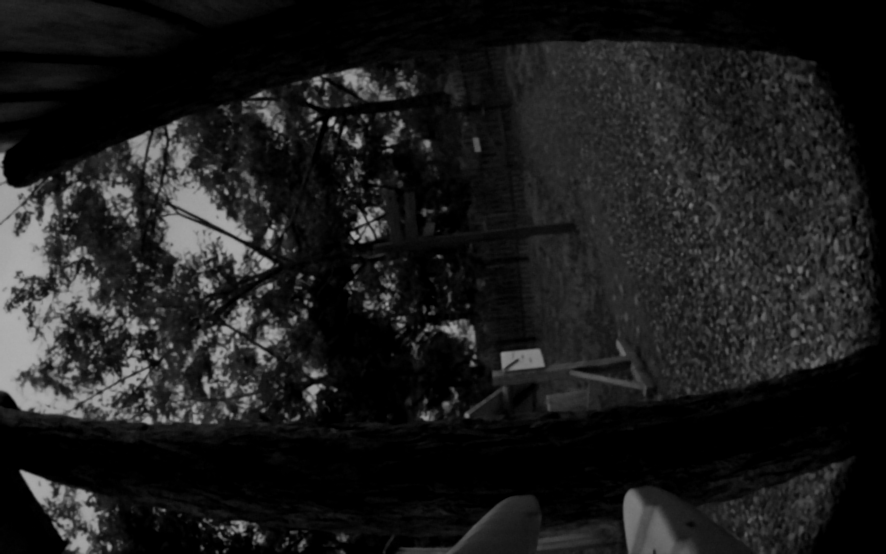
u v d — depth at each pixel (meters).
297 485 0.535
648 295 2.178
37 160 0.918
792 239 0.823
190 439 0.629
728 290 1.263
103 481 0.646
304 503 0.527
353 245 15.659
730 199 1.179
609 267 2.983
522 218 8.570
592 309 3.664
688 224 1.546
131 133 0.872
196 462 0.586
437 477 0.488
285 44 0.706
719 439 0.401
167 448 0.614
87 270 22.991
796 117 0.685
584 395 3.873
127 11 0.503
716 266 1.337
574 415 0.512
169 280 24.728
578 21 0.603
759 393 0.428
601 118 2.536
